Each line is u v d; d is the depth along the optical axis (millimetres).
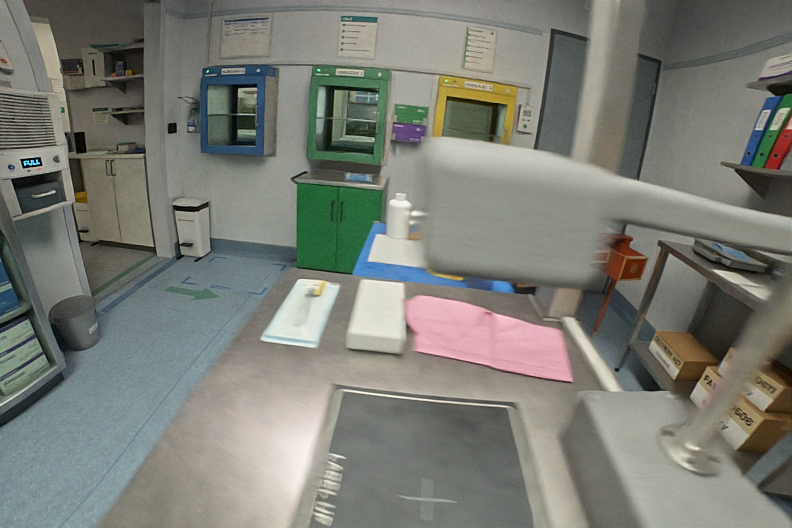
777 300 213
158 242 2755
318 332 587
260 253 3060
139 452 1141
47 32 3558
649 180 2472
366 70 2282
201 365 1689
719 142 1700
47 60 3608
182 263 2739
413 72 2418
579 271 166
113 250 2813
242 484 316
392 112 2543
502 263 167
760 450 1089
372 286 685
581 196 152
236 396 430
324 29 2319
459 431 415
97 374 1459
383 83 2292
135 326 1880
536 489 337
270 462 348
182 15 2248
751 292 1083
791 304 206
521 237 162
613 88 518
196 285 2438
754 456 1077
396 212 1179
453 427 420
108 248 2839
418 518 304
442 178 154
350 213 2391
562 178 150
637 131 2431
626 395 370
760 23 1460
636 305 2538
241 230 2989
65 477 971
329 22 2297
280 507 301
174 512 269
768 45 1410
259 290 2485
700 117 1854
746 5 1534
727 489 245
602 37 509
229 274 2658
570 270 166
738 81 1554
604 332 2384
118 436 1179
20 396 1108
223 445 357
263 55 2402
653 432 313
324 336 579
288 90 2512
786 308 208
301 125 2615
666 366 1611
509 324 644
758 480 922
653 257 2375
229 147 2520
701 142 1858
